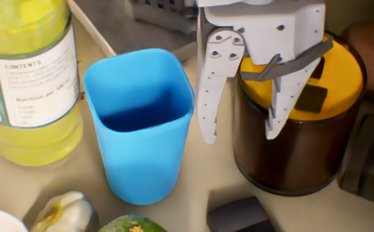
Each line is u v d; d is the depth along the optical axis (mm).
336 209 620
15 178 631
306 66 502
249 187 630
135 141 540
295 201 623
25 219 610
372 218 616
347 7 742
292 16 468
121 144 544
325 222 613
